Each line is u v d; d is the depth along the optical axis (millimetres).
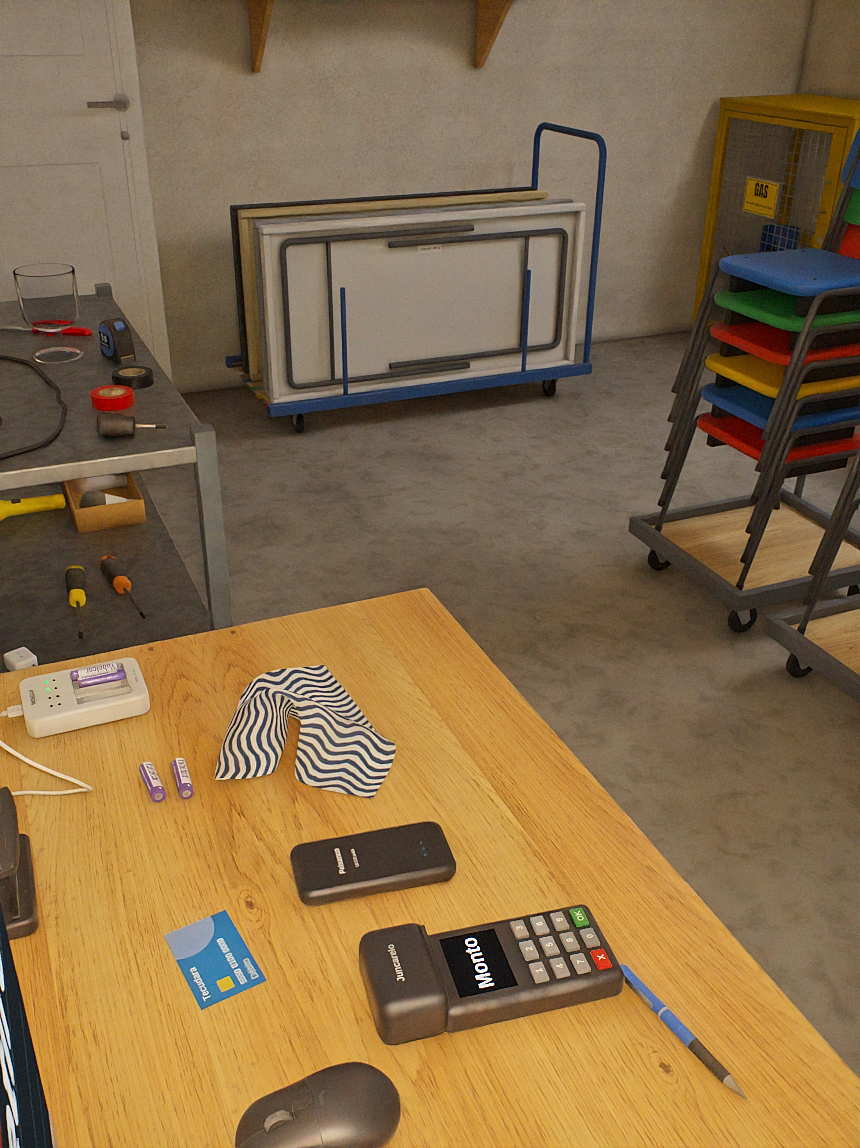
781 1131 751
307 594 2925
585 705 2482
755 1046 810
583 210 3998
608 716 2445
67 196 3659
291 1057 798
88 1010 834
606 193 4699
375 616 1353
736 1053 805
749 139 4861
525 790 1062
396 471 3669
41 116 3530
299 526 3292
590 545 3192
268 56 3929
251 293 3942
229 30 3842
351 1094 731
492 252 3958
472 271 3960
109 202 3721
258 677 1182
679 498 3490
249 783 1069
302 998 844
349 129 4152
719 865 2035
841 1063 799
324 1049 804
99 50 3513
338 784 1065
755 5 4589
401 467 3700
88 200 3689
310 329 3814
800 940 1878
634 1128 752
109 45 3517
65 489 2148
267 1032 817
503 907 928
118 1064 793
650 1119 758
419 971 812
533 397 4338
